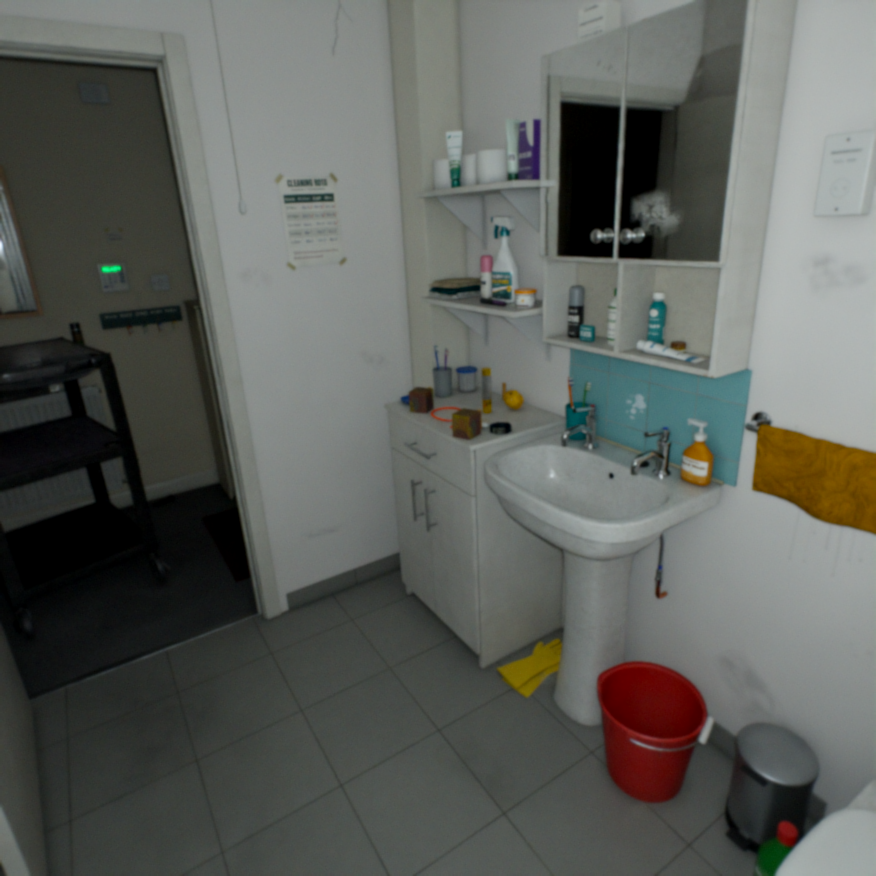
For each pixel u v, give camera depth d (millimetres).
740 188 1195
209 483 3660
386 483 2534
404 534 2336
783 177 1232
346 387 2309
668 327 1546
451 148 1837
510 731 1810
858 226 1138
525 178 1705
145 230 3125
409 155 2099
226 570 2736
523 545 2011
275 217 1995
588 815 1547
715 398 1473
